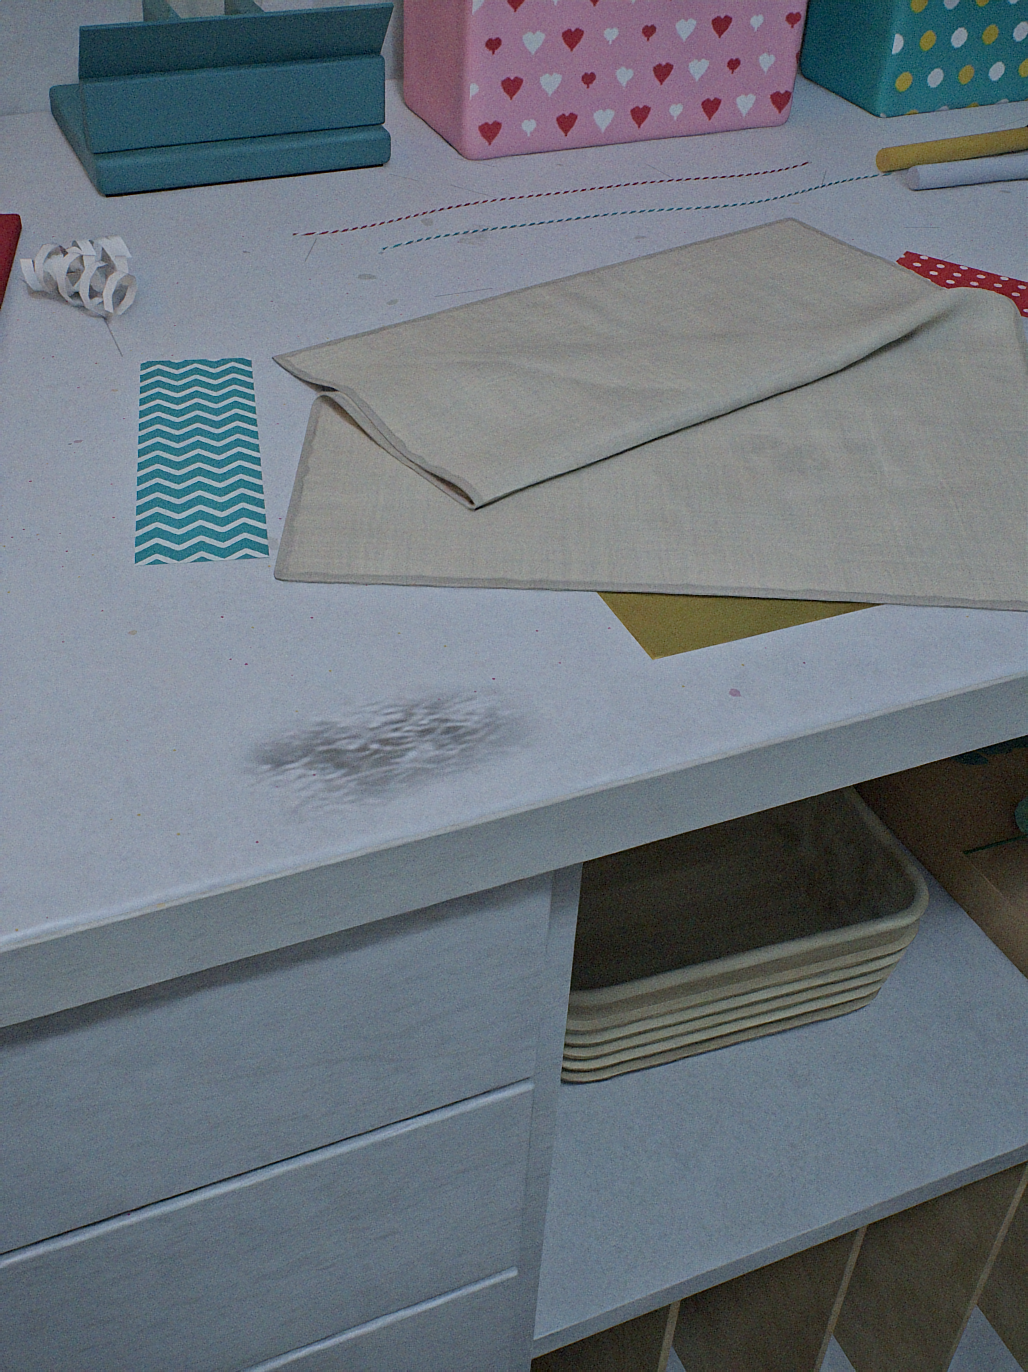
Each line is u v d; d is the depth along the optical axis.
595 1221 0.761
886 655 0.504
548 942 0.535
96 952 0.407
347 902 0.435
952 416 0.632
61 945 0.401
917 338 0.686
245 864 0.418
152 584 0.519
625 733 0.468
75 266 0.702
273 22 0.763
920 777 1.027
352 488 0.570
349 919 0.439
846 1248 0.862
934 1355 1.029
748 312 0.701
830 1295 0.893
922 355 0.675
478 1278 0.613
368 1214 0.555
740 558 0.543
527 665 0.492
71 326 0.668
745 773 0.473
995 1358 1.152
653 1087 0.825
